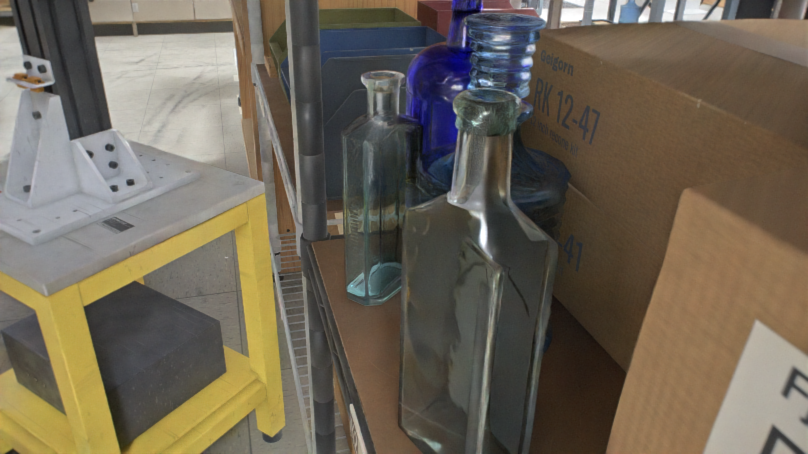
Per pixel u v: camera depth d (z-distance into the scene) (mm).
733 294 144
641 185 421
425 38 1020
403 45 1016
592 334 507
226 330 1358
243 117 2242
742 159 334
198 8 4025
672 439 169
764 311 136
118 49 3702
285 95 1083
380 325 517
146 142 2355
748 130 328
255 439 1090
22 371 953
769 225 137
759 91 385
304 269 657
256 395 1002
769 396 136
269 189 1421
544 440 411
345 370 473
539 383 459
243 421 1126
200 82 3102
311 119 583
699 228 152
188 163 939
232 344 1317
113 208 787
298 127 591
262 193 889
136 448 875
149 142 2355
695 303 156
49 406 942
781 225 137
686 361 161
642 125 413
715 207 147
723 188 155
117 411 847
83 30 774
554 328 518
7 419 936
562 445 407
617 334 474
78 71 776
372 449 406
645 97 407
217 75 3225
